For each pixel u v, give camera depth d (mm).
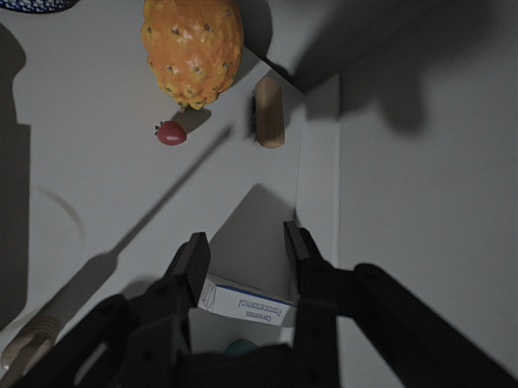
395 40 255
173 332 58
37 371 56
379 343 69
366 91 269
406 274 183
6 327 122
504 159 154
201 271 107
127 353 53
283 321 181
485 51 180
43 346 113
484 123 168
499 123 161
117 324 71
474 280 150
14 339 108
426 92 210
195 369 53
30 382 53
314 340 50
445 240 168
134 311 76
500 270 142
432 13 227
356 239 228
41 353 113
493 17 182
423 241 180
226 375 50
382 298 64
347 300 75
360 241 224
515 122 155
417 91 217
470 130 174
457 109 185
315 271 78
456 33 202
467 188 166
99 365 73
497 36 176
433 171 187
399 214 200
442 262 166
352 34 284
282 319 180
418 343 52
